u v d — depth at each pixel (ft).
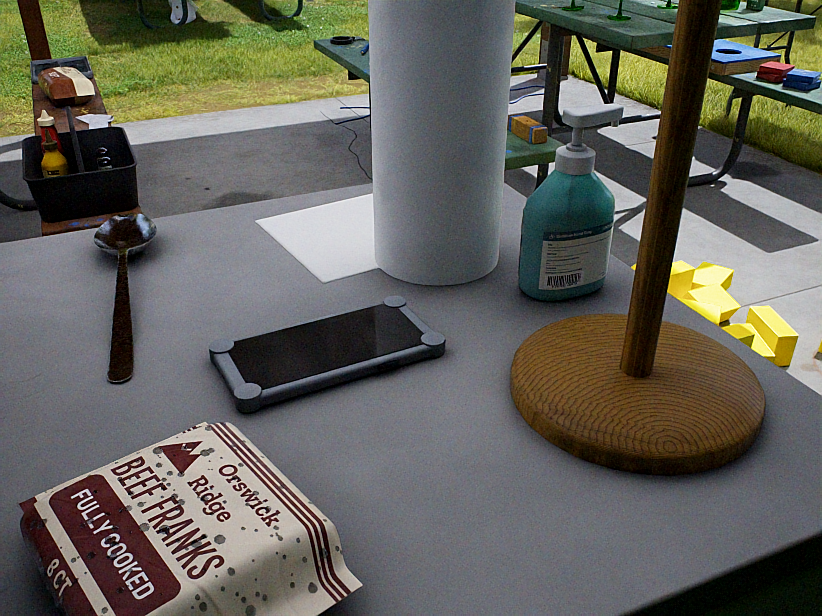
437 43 1.881
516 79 15.826
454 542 1.398
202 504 1.288
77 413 1.726
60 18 21.693
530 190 10.631
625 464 1.548
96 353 1.933
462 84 1.937
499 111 2.047
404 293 2.189
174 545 1.210
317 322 1.983
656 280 1.597
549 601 1.287
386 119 2.044
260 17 21.772
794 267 8.630
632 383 1.702
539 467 1.567
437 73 1.918
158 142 12.475
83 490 1.316
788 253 8.931
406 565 1.353
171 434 1.662
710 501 1.483
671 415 1.605
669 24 7.821
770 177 11.011
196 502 1.291
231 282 2.250
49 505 1.294
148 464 1.372
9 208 10.175
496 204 2.197
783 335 6.807
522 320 2.060
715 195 10.445
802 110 13.665
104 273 2.302
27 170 6.239
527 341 1.876
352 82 15.772
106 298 2.172
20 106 14.162
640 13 8.360
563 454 1.601
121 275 2.167
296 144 12.357
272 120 13.474
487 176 2.110
